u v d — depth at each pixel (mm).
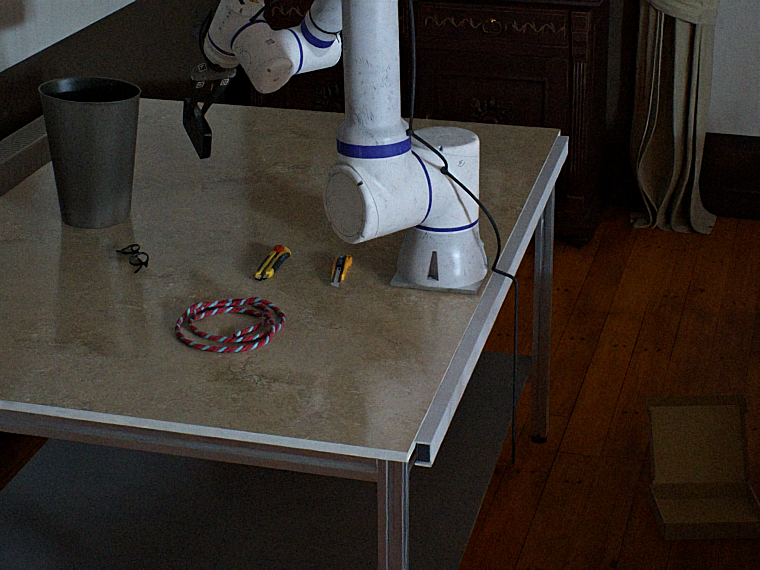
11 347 3210
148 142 4466
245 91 6921
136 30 5796
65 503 3965
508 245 3715
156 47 5978
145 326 3300
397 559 2860
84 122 3741
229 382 3053
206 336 3233
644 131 6331
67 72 5295
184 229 3824
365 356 3155
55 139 3800
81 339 3243
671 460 4439
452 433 4286
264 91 3627
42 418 2991
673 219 6360
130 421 2928
